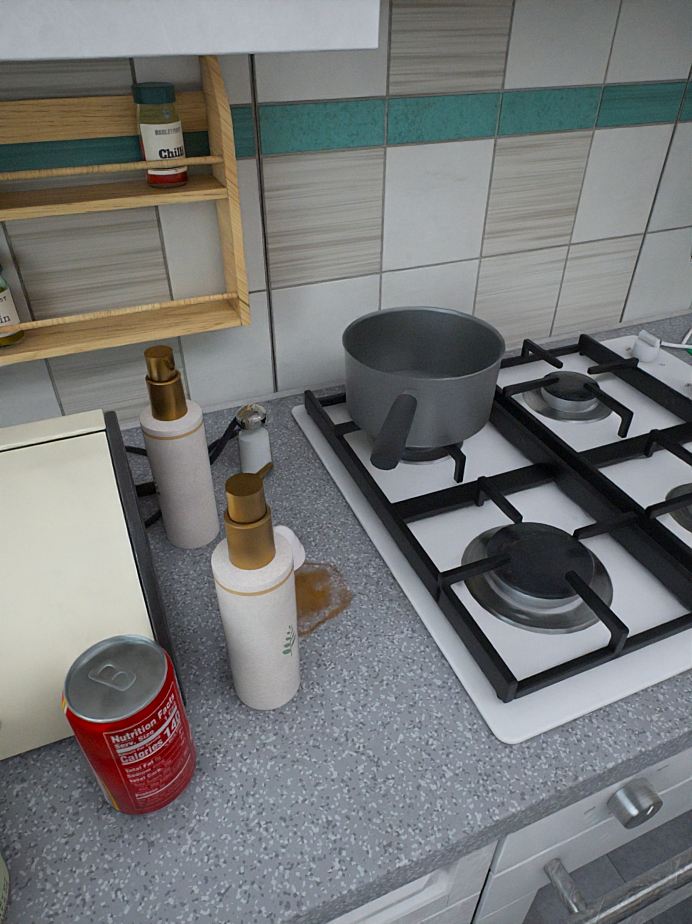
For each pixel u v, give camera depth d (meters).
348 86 0.690
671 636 0.550
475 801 0.444
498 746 0.477
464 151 0.784
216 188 0.637
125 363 0.769
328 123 0.704
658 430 0.729
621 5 0.758
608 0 0.747
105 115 0.613
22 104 0.584
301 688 0.515
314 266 0.793
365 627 0.564
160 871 0.409
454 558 0.624
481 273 0.896
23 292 0.682
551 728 0.485
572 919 0.546
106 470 0.486
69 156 0.628
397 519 0.623
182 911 0.391
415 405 0.597
